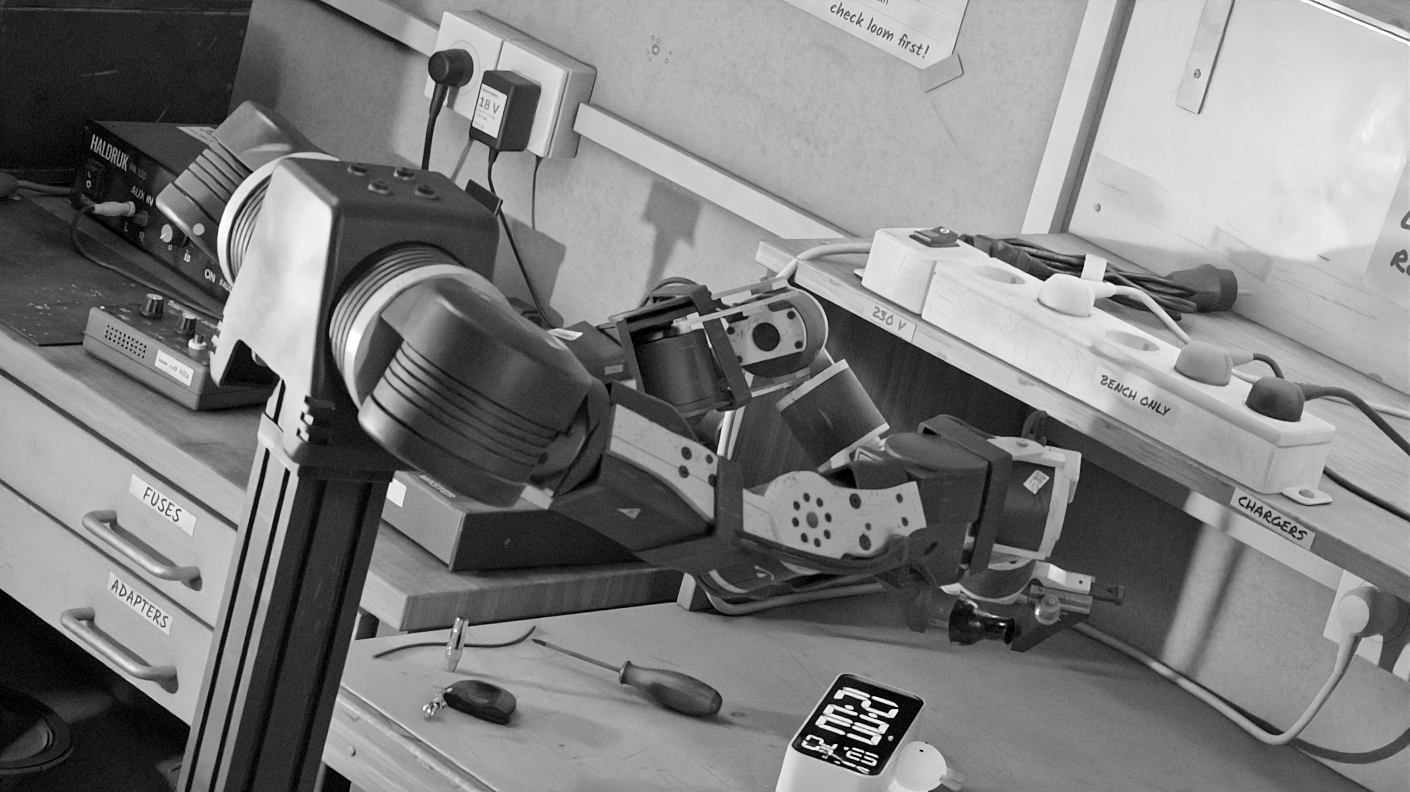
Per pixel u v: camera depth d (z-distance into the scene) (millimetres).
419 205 2222
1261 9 3032
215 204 2344
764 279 2592
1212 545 3096
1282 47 3020
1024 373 2740
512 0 3617
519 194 3622
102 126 3524
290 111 3839
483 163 3653
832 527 2253
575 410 2140
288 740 2328
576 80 3529
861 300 2835
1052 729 2948
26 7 3502
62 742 3669
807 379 2592
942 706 2934
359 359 2164
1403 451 2803
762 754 2752
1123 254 3134
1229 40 3054
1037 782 2837
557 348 2130
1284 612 3051
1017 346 2747
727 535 2191
